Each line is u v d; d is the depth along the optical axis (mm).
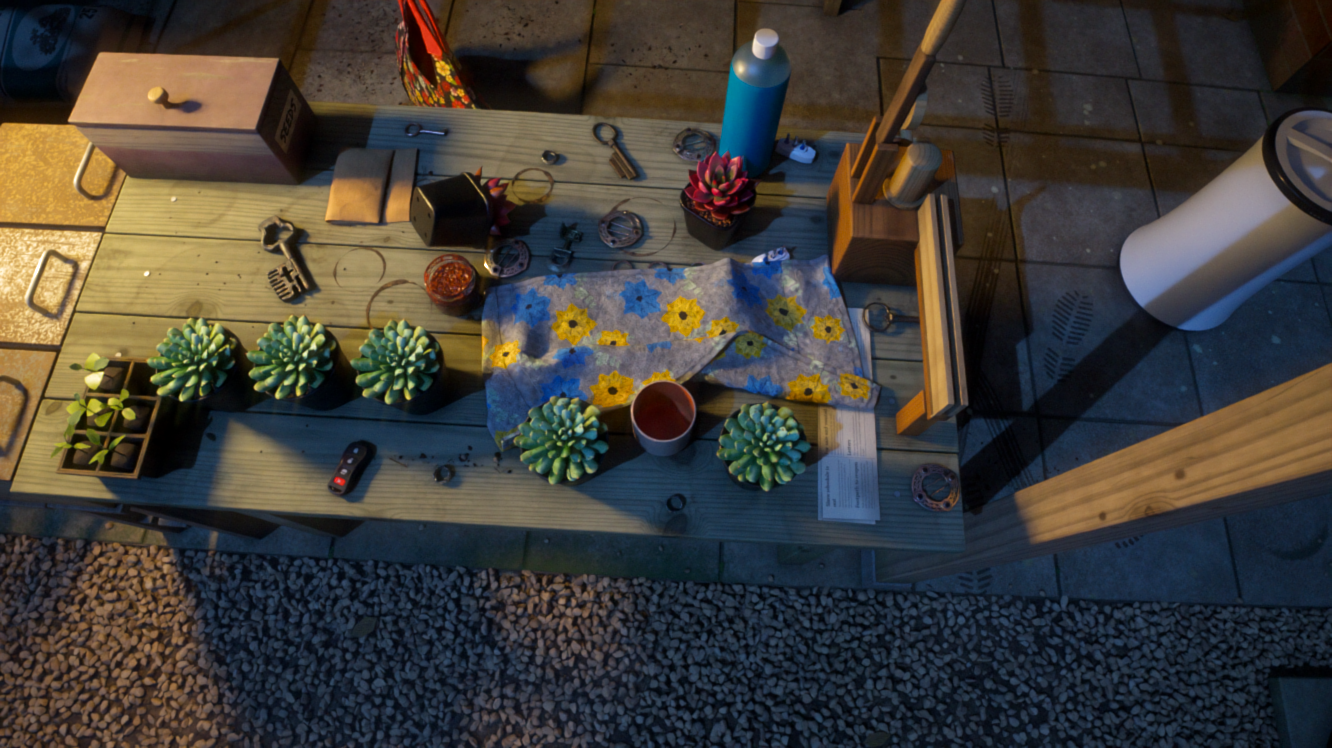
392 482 891
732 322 953
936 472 910
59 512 1596
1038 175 2017
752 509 893
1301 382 511
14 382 969
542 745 1467
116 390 883
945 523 895
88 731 1437
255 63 959
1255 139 2099
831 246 1004
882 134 810
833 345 969
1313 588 1625
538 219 1032
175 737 1448
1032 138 2064
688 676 1526
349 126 1081
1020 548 922
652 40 2147
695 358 940
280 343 834
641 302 983
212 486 881
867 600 1599
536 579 1581
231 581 1557
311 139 1065
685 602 1577
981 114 2088
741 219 959
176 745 1442
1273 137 1435
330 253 1002
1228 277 1640
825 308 988
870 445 925
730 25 2179
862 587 1600
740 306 951
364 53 2093
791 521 890
